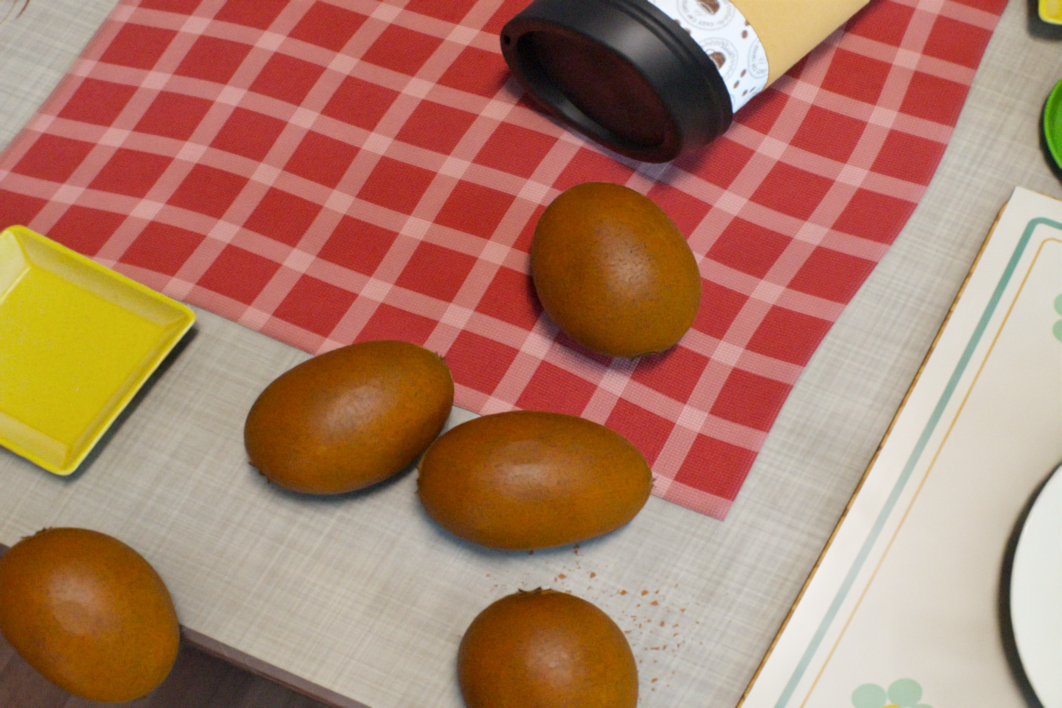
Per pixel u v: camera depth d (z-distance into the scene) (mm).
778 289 558
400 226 570
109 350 555
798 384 549
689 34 496
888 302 556
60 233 573
